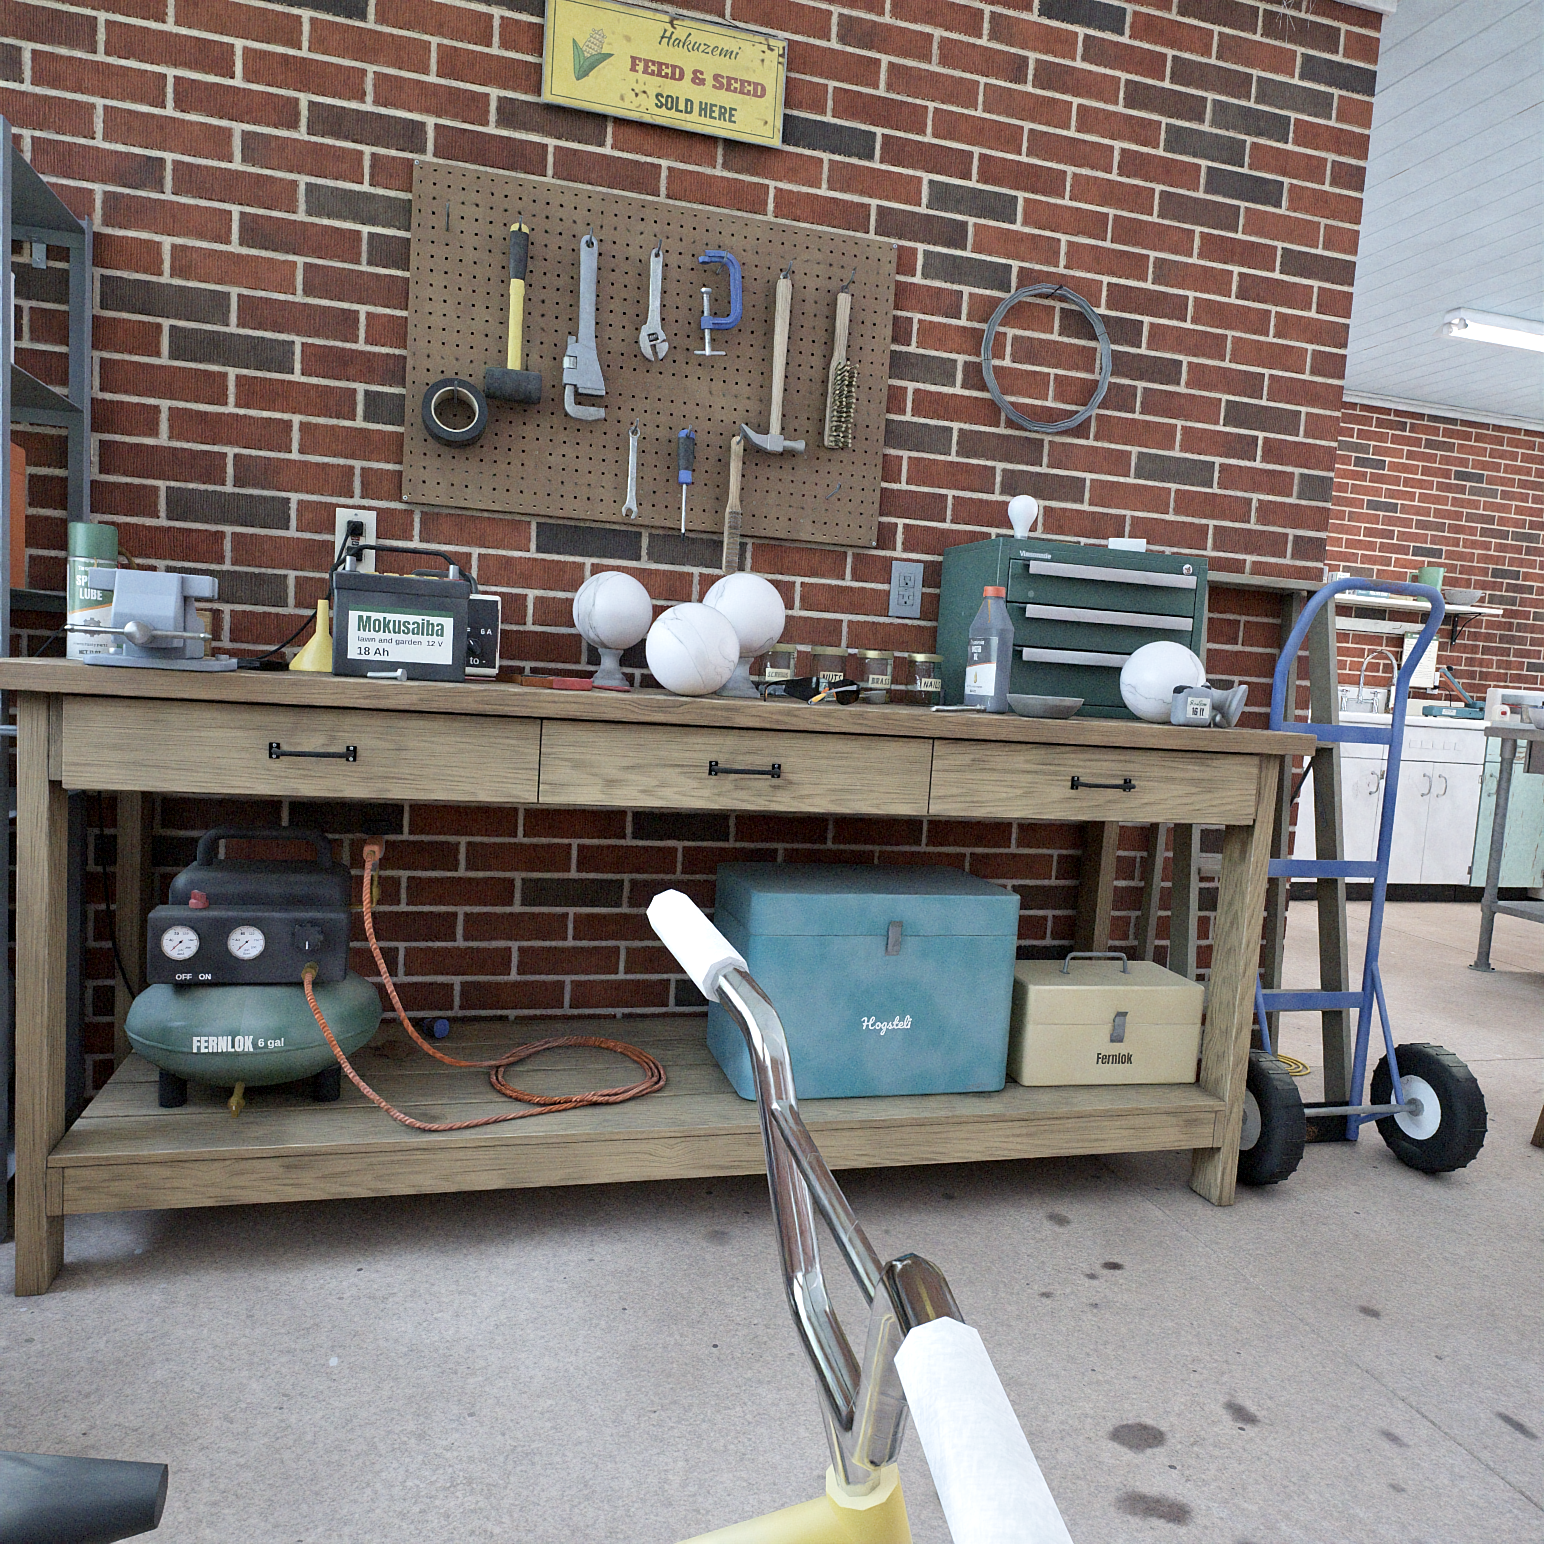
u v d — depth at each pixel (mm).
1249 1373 1622
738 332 2298
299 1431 1376
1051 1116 2032
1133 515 2600
